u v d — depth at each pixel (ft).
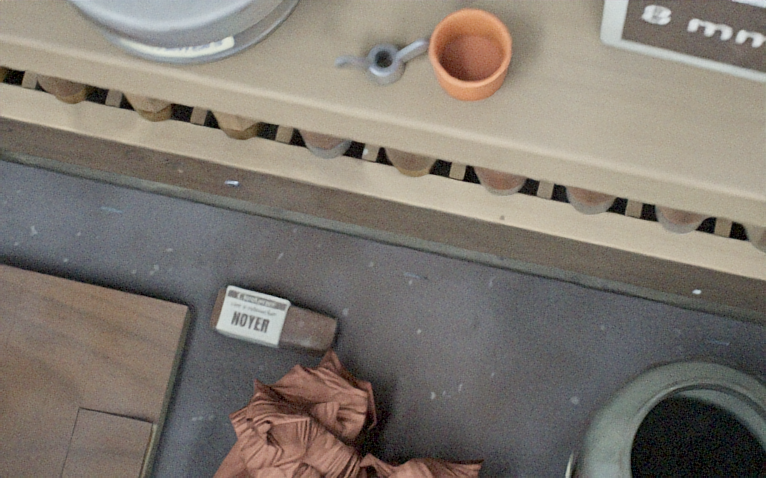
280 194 2.972
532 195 3.018
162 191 3.463
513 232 2.871
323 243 3.416
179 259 3.419
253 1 1.500
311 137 2.758
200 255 3.419
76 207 3.451
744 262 2.811
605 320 3.361
